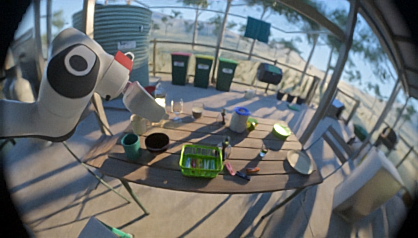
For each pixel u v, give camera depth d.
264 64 3.109
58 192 0.595
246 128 0.882
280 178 0.560
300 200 1.134
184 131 0.746
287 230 0.849
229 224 0.909
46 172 0.646
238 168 0.587
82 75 0.113
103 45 1.480
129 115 1.927
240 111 0.822
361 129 2.270
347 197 0.823
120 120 1.775
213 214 0.974
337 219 0.842
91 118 1.640
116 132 1.549
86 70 0.120
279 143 0.798
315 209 1.015
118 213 0.762
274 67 3.142
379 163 0.564
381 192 0.474
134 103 0.222
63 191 0.638
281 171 0.599
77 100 0.115
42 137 0.099
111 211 0.749
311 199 1.136
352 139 2.127
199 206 1.020
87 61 0.123
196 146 0.568
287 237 0.787
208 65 3.098
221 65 3.099
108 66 0.187
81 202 0.671
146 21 1.955
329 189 1.244
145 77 2.651
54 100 0.086
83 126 1.445
